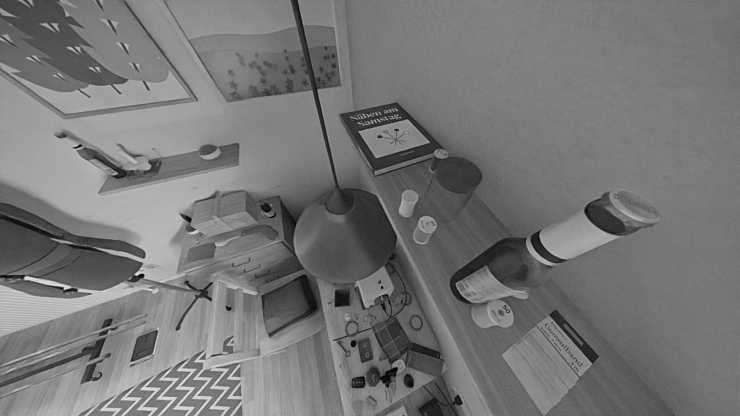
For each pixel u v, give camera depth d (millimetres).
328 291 1045
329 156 296
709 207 158
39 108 686
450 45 352
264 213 1327
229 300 1658
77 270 853
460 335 252
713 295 168
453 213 369
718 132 145
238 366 1399
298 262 1585
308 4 734
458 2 313
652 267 197
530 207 300
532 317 267
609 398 220
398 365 856
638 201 105
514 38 253
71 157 824
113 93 720
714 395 183
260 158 1164
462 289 249
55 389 1309
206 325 1546
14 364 1380
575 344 249
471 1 292
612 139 197
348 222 404
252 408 1277
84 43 612
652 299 204
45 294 862
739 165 141
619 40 175
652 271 198
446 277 297
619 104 186
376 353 891
